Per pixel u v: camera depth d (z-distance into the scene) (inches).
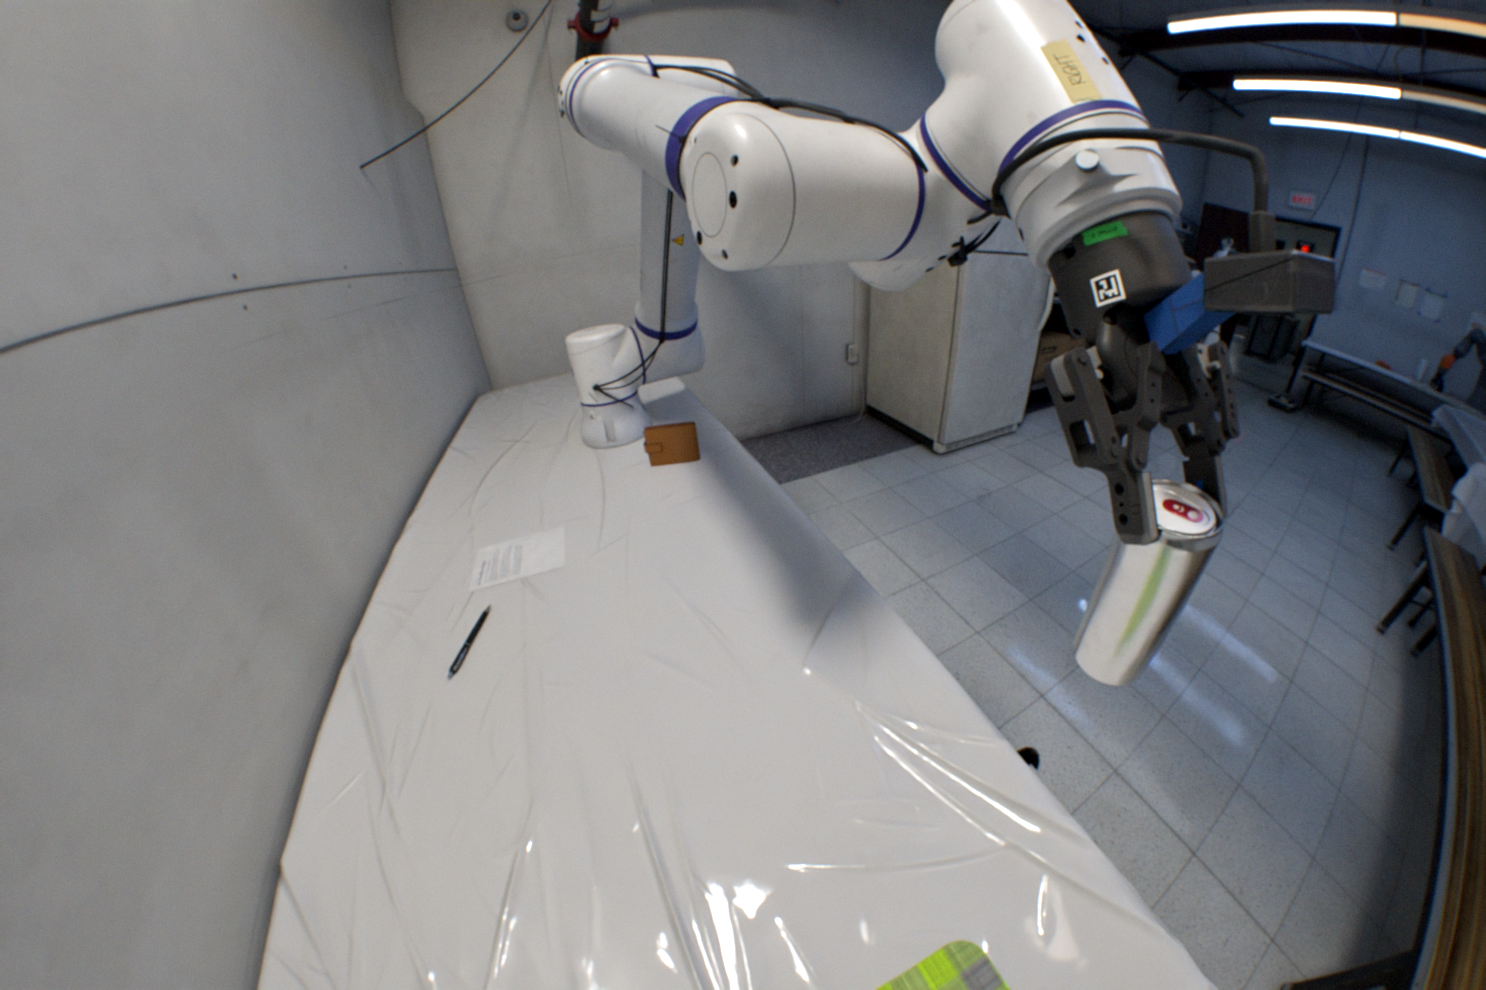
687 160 9.89
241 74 12.24
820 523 76.37
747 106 9.20
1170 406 6.77
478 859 12.15
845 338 104.19
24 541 4.09
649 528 29.82
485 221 63.33
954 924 9.74
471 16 43.74
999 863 10.97
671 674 19.61
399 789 14.14
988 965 8.42
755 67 64.70
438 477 39.49
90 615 6.10
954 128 8.27
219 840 7.99
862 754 15.45
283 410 19.15
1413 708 21.59
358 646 20.56
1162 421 7.60
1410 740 19.20
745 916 10.86
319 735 15.36
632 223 73.63
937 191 9.59
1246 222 114.48
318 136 22.25
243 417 15.66
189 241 11.36
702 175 8.99
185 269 11.35
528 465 40.45
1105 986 6.76
